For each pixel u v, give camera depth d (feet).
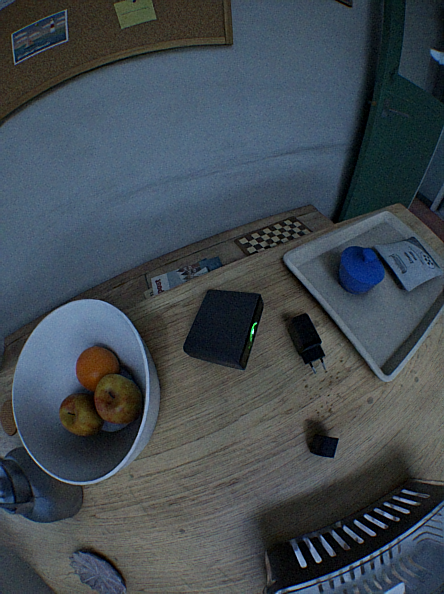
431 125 2.114
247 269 1.389
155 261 2.802
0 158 0.858
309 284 1.188
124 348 1.017
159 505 0.653
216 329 0.956
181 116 1.568
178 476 0.750
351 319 1.149
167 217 2.448
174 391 0.988
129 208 2.100
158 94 1.294
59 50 0.481
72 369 0.954
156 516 0.615
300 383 0.986
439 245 1.511
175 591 0.307
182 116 1.572
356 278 1.080
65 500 0.483
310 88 1.697
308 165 2.715
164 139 1.690
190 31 0.840
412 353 0.910
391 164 2.731
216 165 2.189
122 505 0.628
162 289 2.500
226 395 0.974
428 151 2.713
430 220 5.677
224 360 0.870
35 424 0.615
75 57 0.620
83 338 0.998
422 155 2.772
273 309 1.223
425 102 1.660
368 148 2.304
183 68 1.167
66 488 0.538
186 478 0.745
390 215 1.611
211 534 0.572
